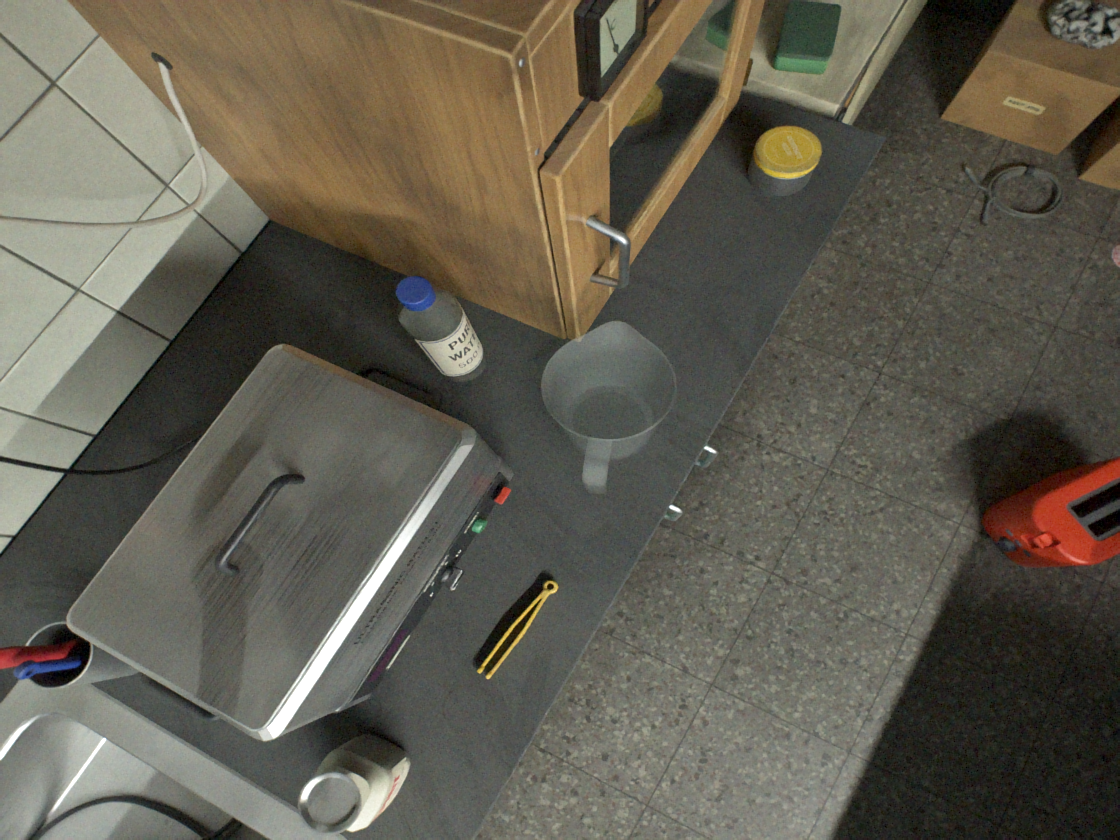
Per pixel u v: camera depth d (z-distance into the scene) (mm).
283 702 487
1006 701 1408
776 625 1486
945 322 1652
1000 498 1524
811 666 1457
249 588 511
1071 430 1555
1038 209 1717
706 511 1568
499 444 761
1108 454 1533
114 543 764
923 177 1768
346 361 805
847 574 1504
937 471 1552
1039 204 1720
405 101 458
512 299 739
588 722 1460
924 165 1778
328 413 547
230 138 665
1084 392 1577
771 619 1490
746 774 1408
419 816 660
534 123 433
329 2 394
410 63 415
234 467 540
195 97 609
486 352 794
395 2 384
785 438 1602
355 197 664
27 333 661
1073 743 1377
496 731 677
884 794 1378
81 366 735
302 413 549
